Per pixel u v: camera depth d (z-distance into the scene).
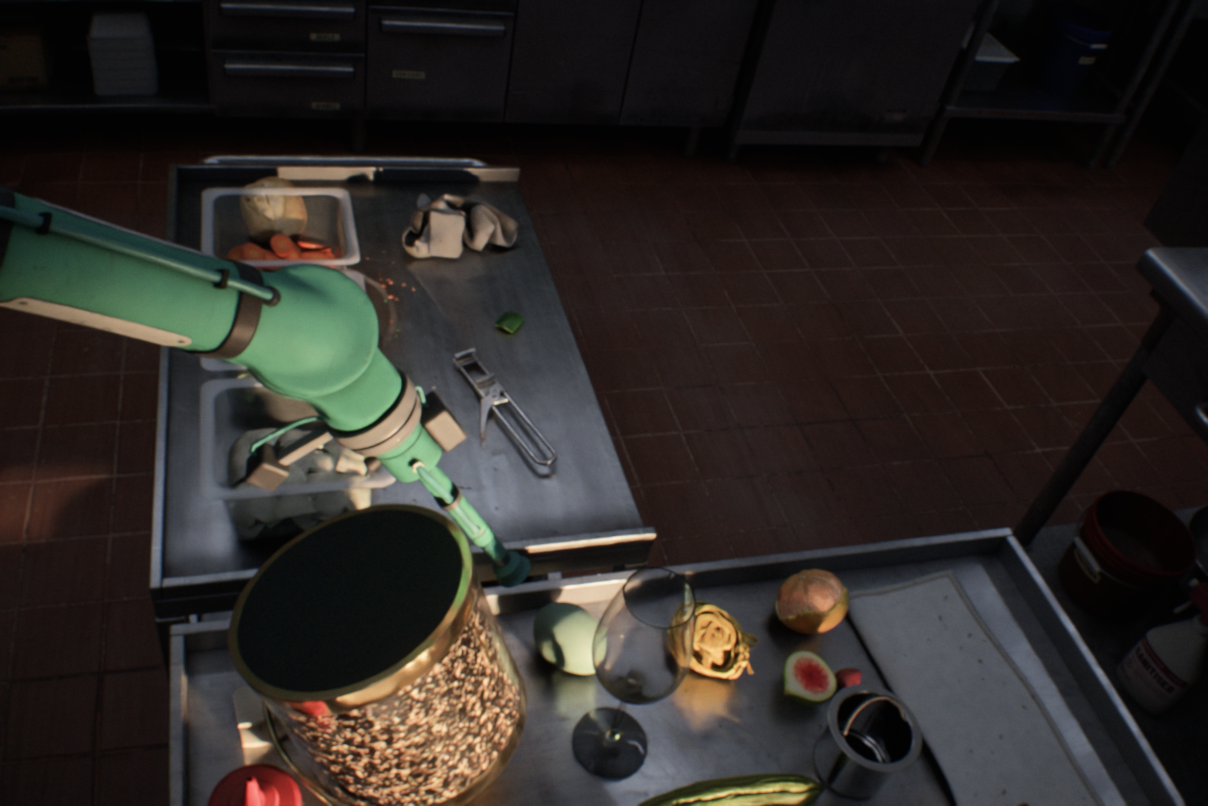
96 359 2.351
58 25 2.982
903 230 3.375
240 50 2.769
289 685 0.725
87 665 1.812
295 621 0.773
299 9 2.698
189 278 0.607
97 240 0.559
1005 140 4.003
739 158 3.543
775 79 3.216
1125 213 3.738
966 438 2.666
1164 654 1.766
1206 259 1.668
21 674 1.774
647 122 3.258
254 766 0.743
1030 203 3.659
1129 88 3.714
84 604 1.897
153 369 2.359
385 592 0.776
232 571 0.975
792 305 2.965
